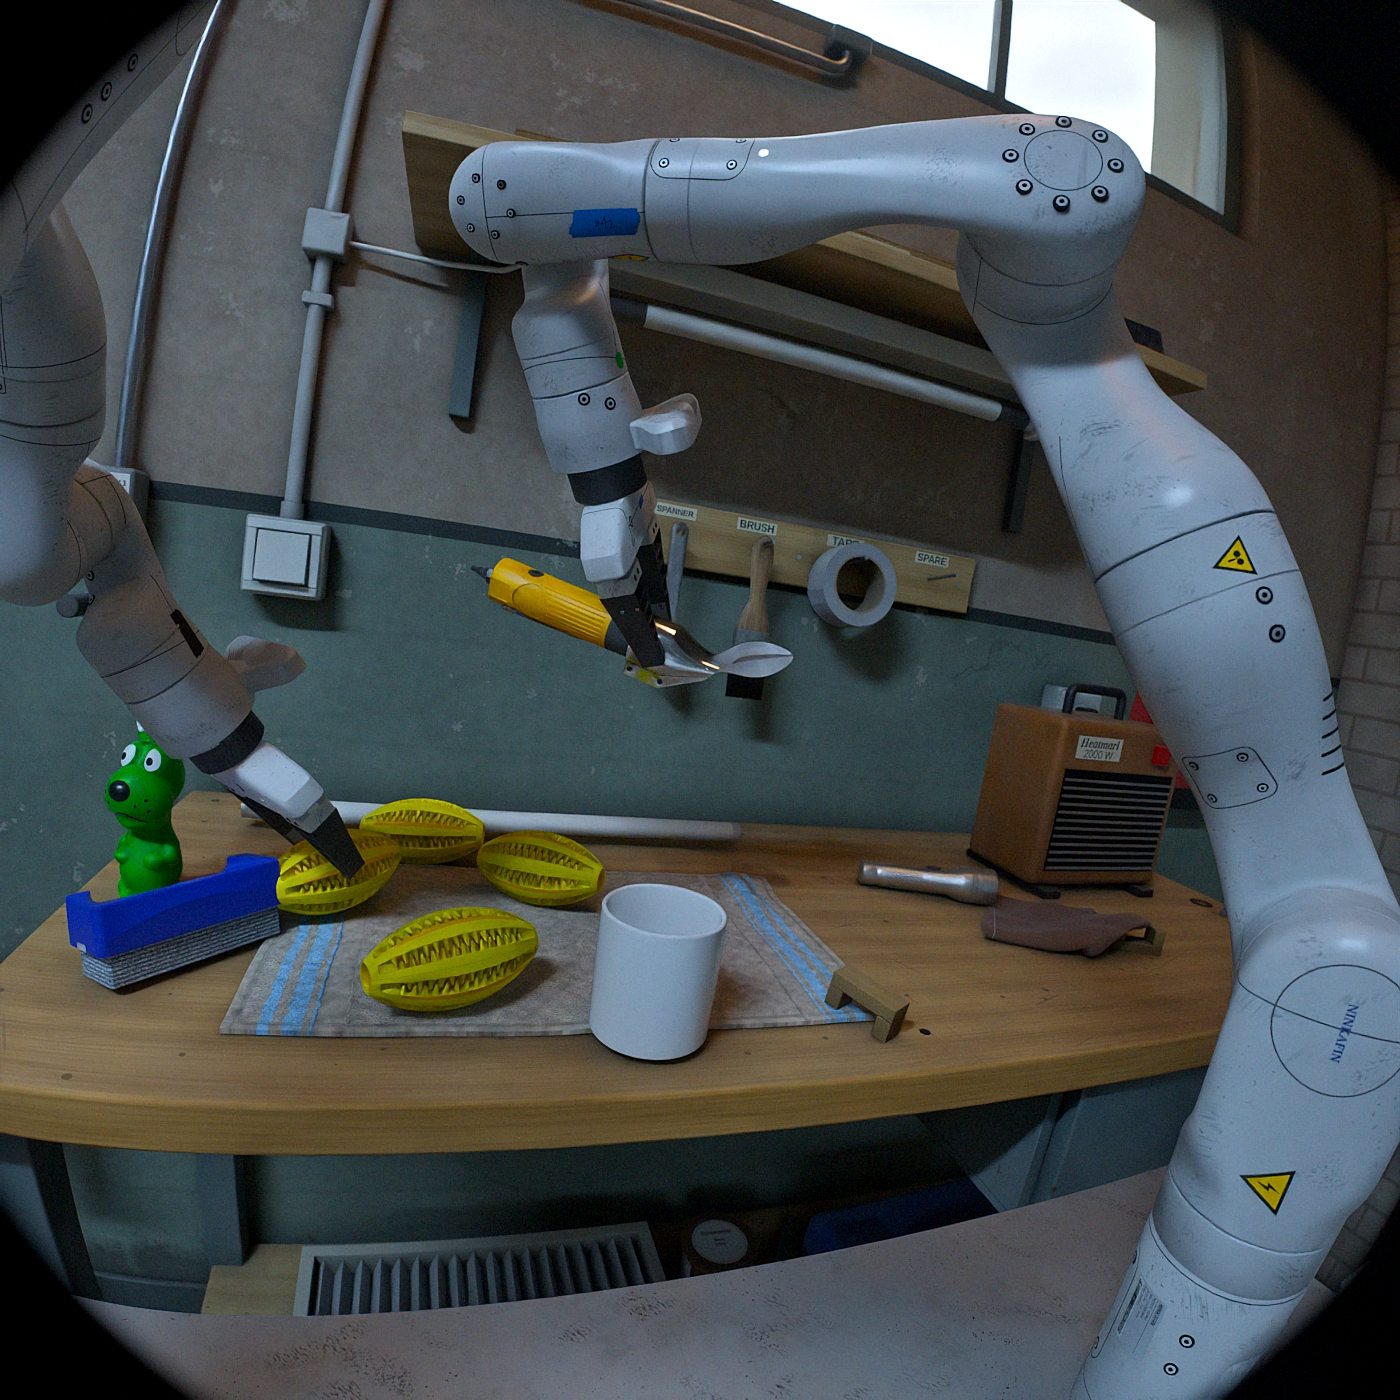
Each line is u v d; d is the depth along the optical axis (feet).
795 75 3.164
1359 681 4.847
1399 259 4.477
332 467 2.904
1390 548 4.676
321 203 2.713
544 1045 1.675
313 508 2.909
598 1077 1.590
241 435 2.781
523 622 3.232
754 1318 1.378
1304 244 4.265
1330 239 4.340
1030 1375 1.275
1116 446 1.176
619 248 1.422
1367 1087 0.886
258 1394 1.012
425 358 2.938
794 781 3.759
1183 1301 1.023
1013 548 3.919
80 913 1.503
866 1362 1.296
